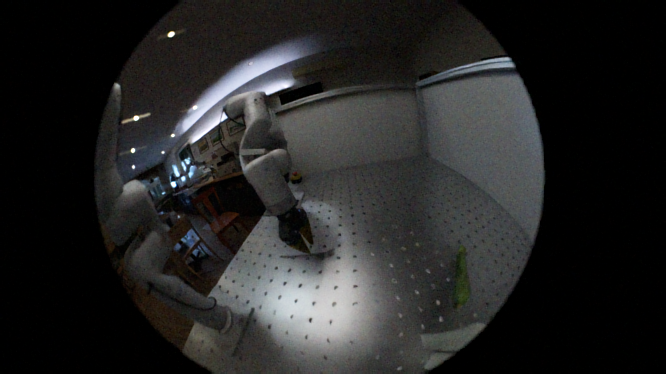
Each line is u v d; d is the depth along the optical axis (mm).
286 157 335
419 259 244
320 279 291
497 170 182
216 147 2452
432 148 758
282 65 1659
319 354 82
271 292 262
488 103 143
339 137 957
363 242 379
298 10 501
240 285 278
